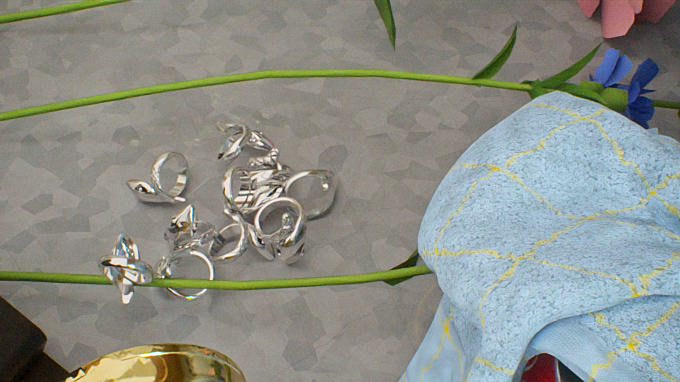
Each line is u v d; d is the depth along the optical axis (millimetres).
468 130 469
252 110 478
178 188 440
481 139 313
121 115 476
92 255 419
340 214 434
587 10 527
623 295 241
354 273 413
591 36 518
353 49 509
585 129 291
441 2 536
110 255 370
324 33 517
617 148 286
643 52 509
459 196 289
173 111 478
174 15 528
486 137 310
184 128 470
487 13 530
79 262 416
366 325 395
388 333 393
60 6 510
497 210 278
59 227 429
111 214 434
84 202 439
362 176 449
